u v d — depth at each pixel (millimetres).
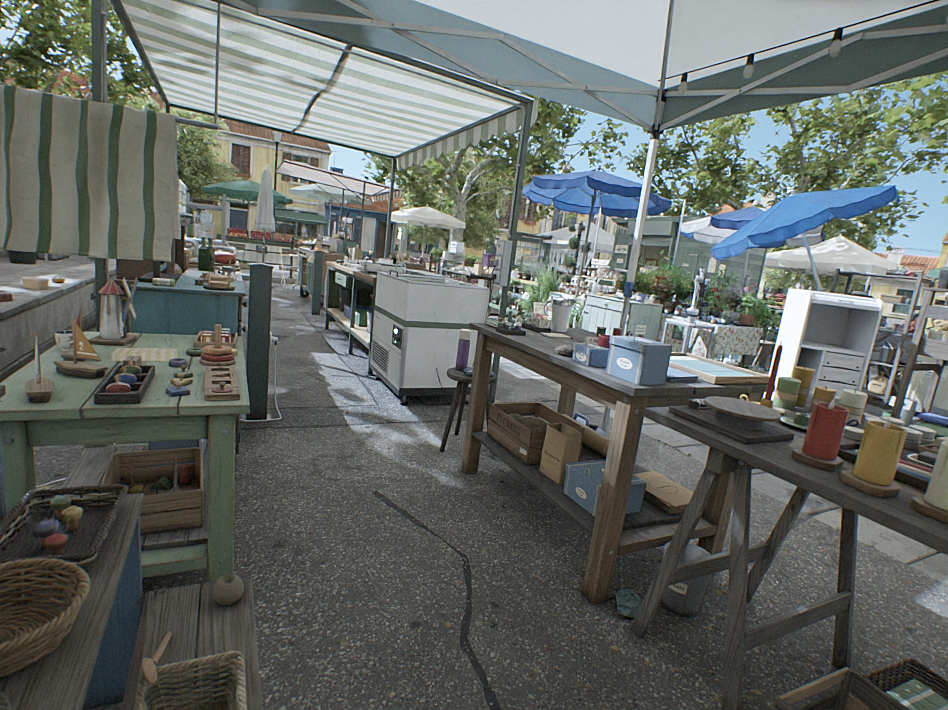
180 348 1903
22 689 627
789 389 1648
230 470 1430
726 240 5271
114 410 1243
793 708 1375
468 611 1621
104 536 889
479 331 2462
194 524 1546
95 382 1407
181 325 2197
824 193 4736
